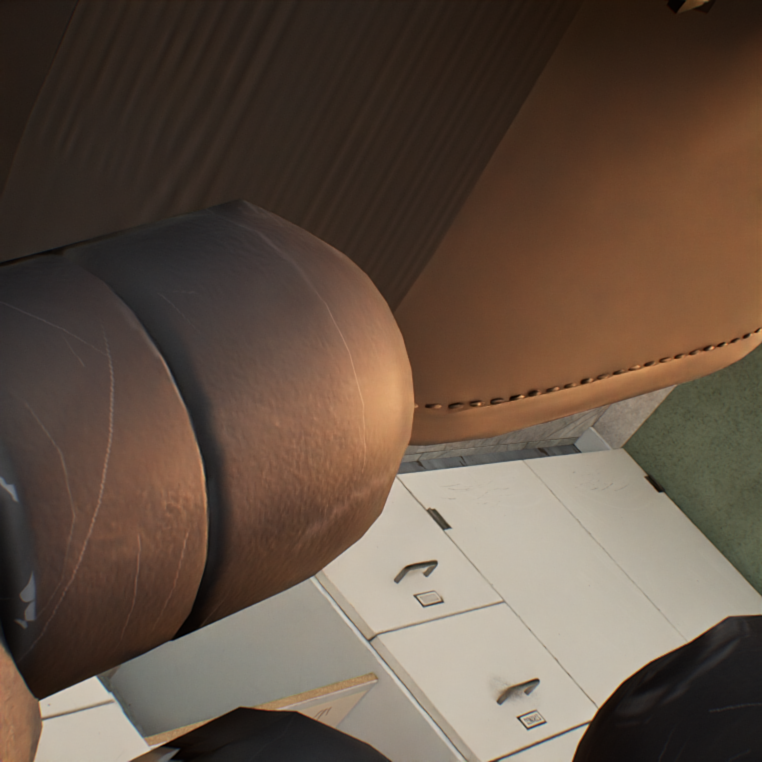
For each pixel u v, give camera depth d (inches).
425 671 117.74
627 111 7.12
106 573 3.38
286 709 108.12
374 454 3.82
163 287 3.60
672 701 4.24
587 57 6.84
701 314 9.00
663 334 8.93
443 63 6.72
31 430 3.28
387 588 122.87
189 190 7.17
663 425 169.84
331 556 3.92
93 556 3.35
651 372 9.25
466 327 7.74
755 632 4.39
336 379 3.71
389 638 118.04
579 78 6.91
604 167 7.33
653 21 6.79
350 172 6.99
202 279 3.65
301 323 3.70
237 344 3.59
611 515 157.30
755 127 7.60
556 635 133.37
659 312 8.61
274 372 3.62
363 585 121.13
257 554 3.66
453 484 141.92
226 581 3.65
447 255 7.36
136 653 3.64
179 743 4.40
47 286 3.51
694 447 168.36
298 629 119.70
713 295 8.85
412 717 115.52
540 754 118.93
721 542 167.24
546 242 7.52
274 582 3.81
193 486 3.48
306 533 3.74
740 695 4.14
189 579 3.55
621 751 4.26
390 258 7.28
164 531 3.45
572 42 6.77
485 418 8.40
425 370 7.88
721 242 8.33
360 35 6.64
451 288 7.52
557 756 120.12
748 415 165.72
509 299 7.69
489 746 115.68
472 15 6.61
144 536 3.42
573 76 6.89
